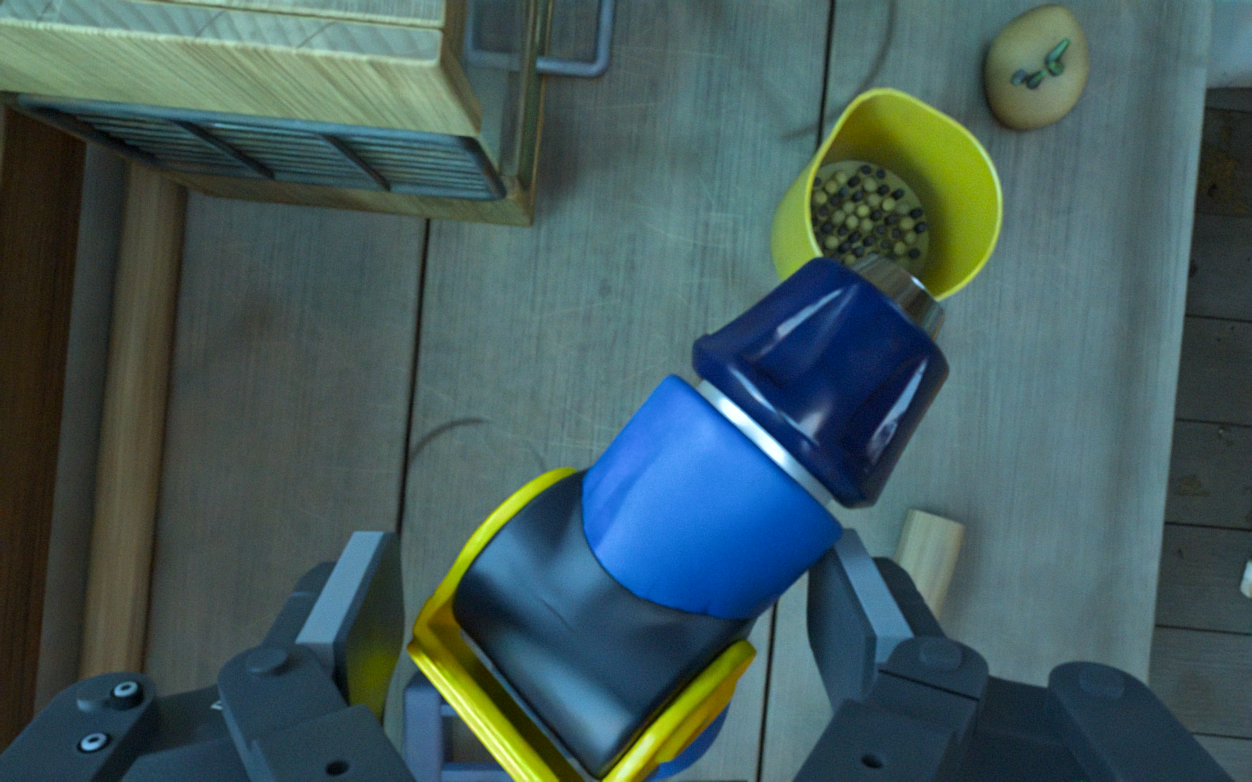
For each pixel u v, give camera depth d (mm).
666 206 525
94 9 253
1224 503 1382
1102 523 527
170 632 523
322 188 460
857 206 515
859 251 511
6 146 454
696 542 150
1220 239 1381
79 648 523
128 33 253
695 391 157
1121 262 527
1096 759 114
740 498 149
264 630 524
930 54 526
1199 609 1383
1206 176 1380
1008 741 124
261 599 523
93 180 522
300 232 523
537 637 154
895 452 158
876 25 525
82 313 522
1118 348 527
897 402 156
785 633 526
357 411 523
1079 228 527
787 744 527
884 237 521
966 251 456
